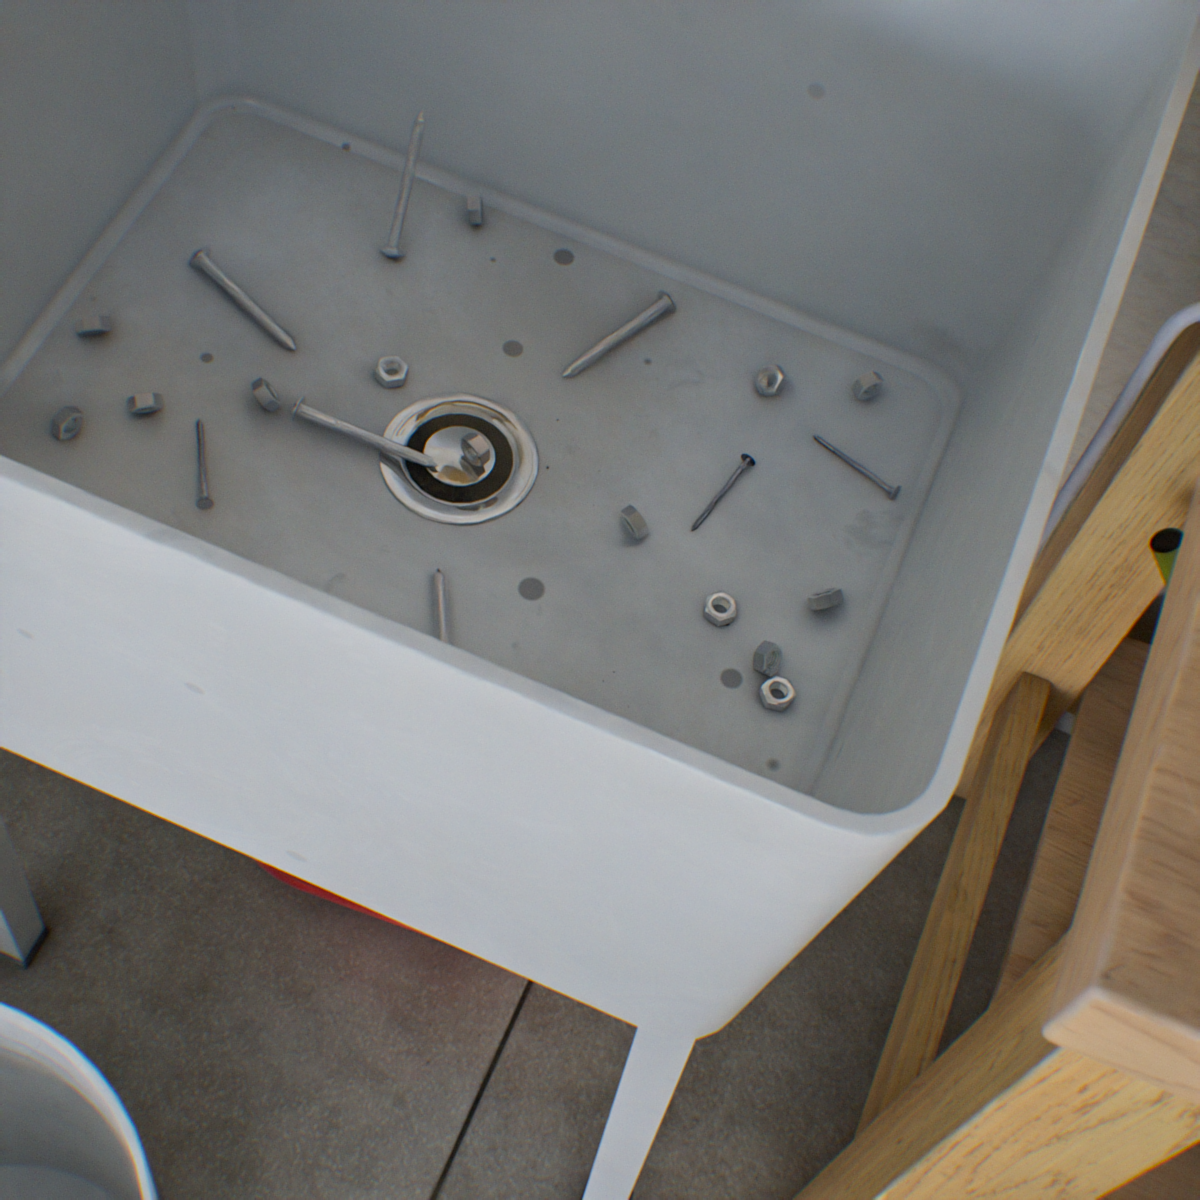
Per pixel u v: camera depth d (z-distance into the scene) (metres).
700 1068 1.411
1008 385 0.884
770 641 0.975
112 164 1.036
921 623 0.807
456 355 1.047
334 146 1.117
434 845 0.768
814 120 0.972
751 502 1.019
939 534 0.890
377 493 0.993
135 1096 1.351
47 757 0.901
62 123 0.968
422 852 0.784
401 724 0.661
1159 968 0.529
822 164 0.993
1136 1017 0.525
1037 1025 0.731
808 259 1.051
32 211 0.972
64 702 0.809
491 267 1.083
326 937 1.429
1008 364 0.925
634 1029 1.420
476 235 1.094
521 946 0.847
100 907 1.420
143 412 0.998
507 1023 1.412
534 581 0.977
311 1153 1.345
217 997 1.395
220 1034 1.381
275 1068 1.373
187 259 1.059
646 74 0.991
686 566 0.993
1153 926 0.536
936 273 1.022
